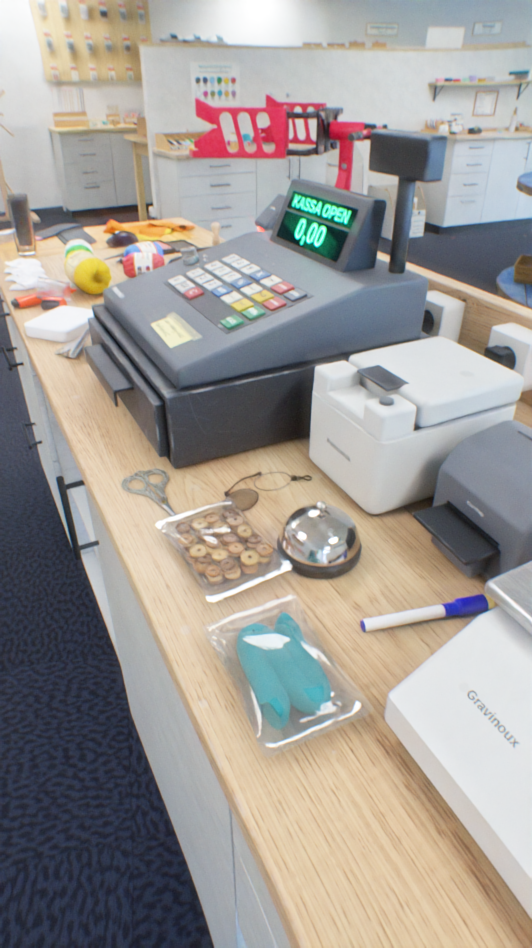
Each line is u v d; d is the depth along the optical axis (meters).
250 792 0.399
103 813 1.258
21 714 1.458
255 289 0.778
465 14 7.885
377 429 0.588
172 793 0.984
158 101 4.596
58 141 6.169
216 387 0.686
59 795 1.290
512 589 0.413
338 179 3.183
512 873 0.335
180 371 0.666
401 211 0.729
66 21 6.013
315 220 0.833
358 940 0.331
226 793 0.415
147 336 0.750
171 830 1.229
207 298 0.798
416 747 0.398
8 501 2.194
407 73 5.381
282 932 0.469
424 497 0.662
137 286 0.891
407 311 0.770
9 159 6.390
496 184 5.763
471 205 5.757
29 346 1.060
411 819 0.382
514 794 0.345
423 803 0.391
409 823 0.380
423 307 0.779
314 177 4.942
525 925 0.340
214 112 2.831
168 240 1.730
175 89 4.606
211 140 2.902
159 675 0.741
